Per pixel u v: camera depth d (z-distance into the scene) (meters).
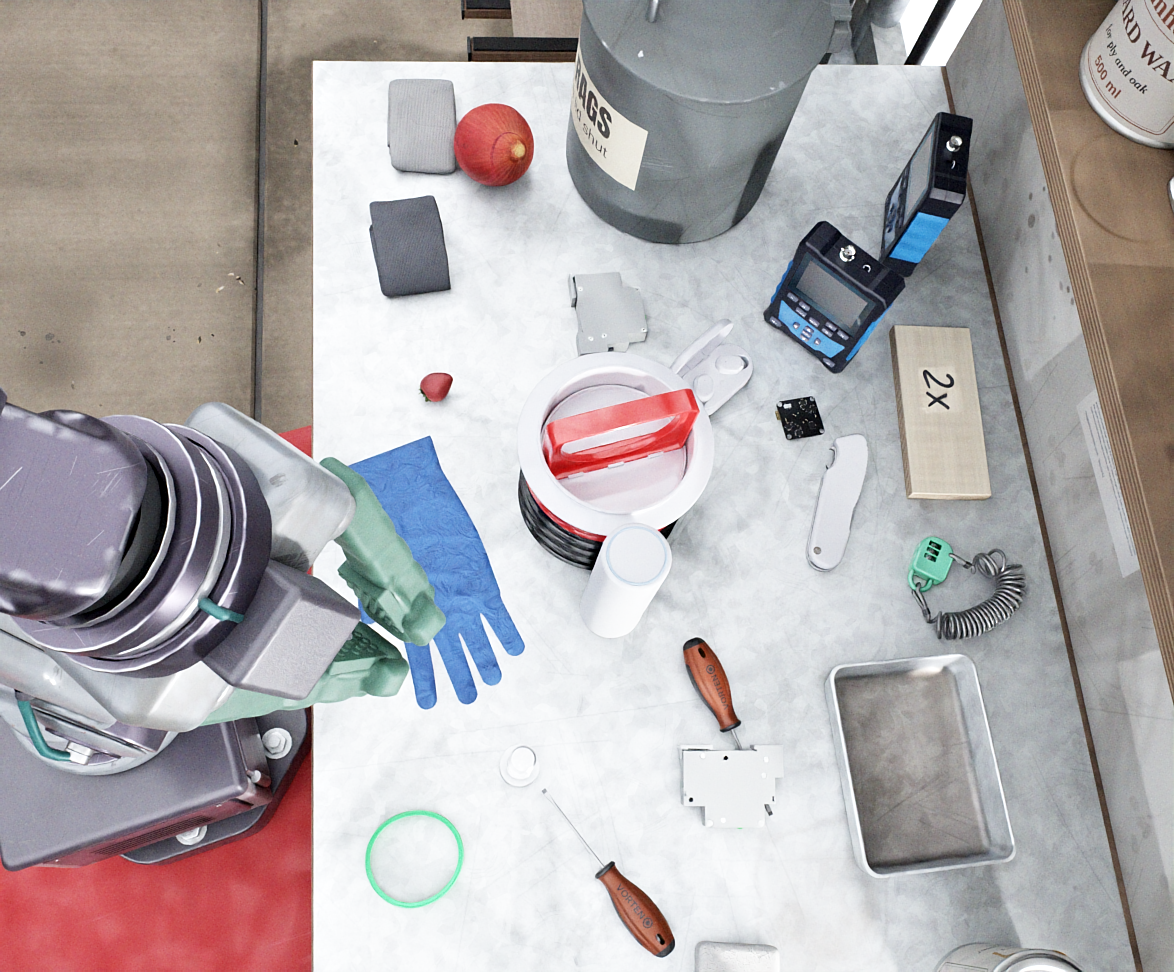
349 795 0.843
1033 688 0.929
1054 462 0.959
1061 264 0.936
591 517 0.812
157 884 0.960
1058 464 0.953
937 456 0.972
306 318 1.928
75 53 2.051
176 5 2.109
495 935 0.822
